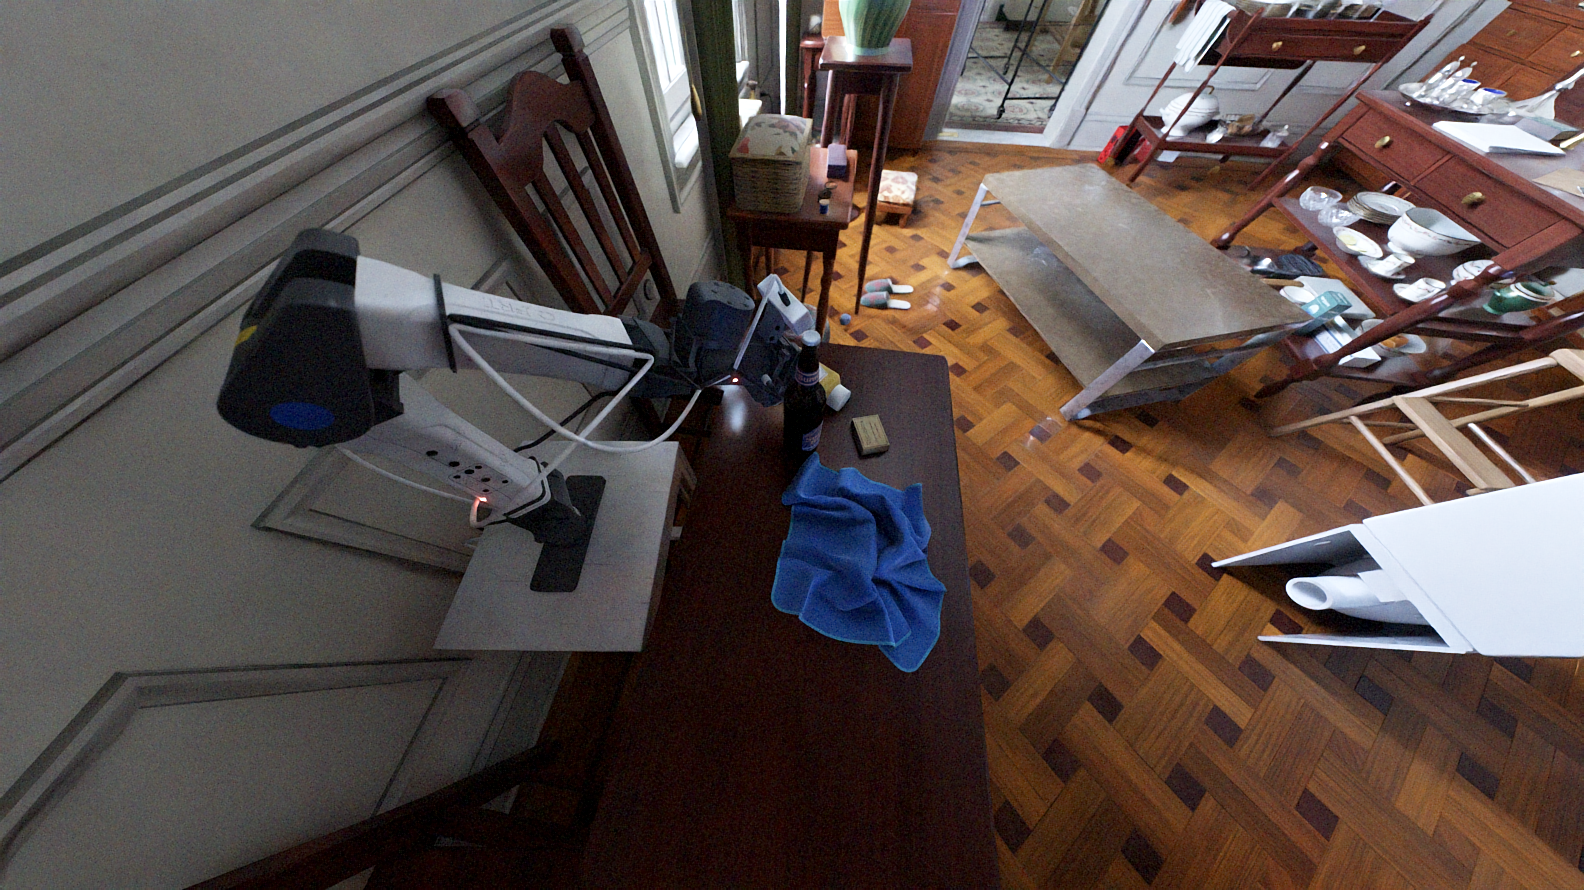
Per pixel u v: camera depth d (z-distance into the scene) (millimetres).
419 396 305
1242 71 2333
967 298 1900
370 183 482
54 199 295
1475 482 988
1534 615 693
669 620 459
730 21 969
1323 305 1395
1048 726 994
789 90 2003
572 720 1008
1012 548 1238
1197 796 921
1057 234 1412
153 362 345
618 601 527
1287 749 966
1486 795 919
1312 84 2330
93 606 339
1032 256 1811
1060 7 4226
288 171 401
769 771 384
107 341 318
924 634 441
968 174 2590
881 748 393
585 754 971
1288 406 1536
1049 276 1728
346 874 487
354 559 538
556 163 803
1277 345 1717
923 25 2145
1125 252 1350
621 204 1063
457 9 565
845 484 522
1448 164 1127
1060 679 1048
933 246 2140
